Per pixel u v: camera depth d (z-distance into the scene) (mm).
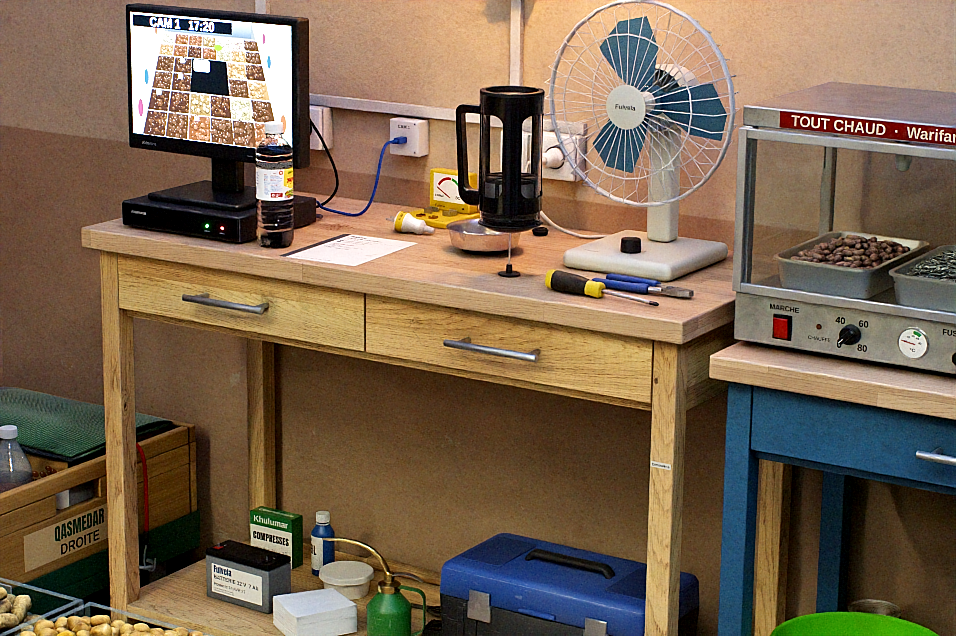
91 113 4480
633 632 3576
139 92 3914
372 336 3614
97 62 4444
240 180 3887
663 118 3483
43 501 4074
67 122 4520
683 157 3779
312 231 3867
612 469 3980
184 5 4295
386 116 4091
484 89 3483
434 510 4213
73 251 4583
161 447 4345
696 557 3922
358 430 4273
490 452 4116
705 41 3712
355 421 4272
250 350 4296
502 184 3469
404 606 3844
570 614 3635
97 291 4569
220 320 3781
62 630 1603
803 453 3258
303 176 4222
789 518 3777
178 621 3978
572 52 3854
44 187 4591
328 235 3836
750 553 3365
